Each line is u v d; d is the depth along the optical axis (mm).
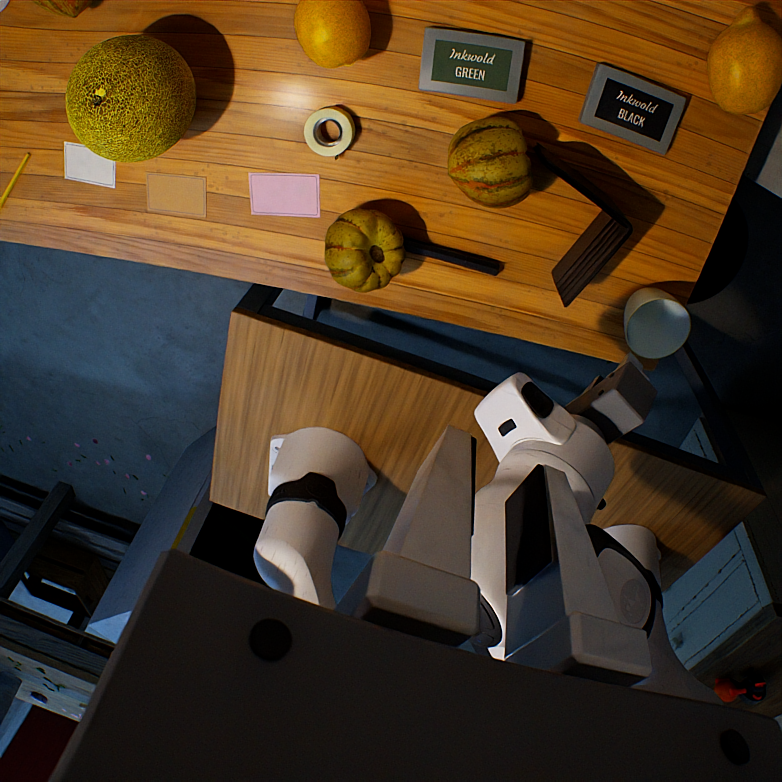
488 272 621
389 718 67
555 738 72
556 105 507
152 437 2087
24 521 2436
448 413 775
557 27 456
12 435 2285
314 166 588
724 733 81
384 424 806
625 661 92
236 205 629
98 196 641
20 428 2236
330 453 801
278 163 591
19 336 1875
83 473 2344
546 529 123
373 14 476
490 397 438
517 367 1633
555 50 471
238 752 56
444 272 646
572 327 663
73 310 1753
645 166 527
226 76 532
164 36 507
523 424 415
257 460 898
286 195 613
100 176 622
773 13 406
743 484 789
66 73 539
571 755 70
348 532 980
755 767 79
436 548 103
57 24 503
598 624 97
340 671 70
